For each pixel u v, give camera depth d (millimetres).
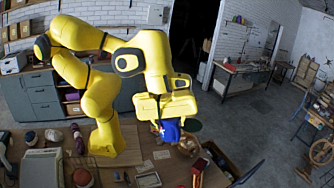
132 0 1723
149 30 360
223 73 3404
